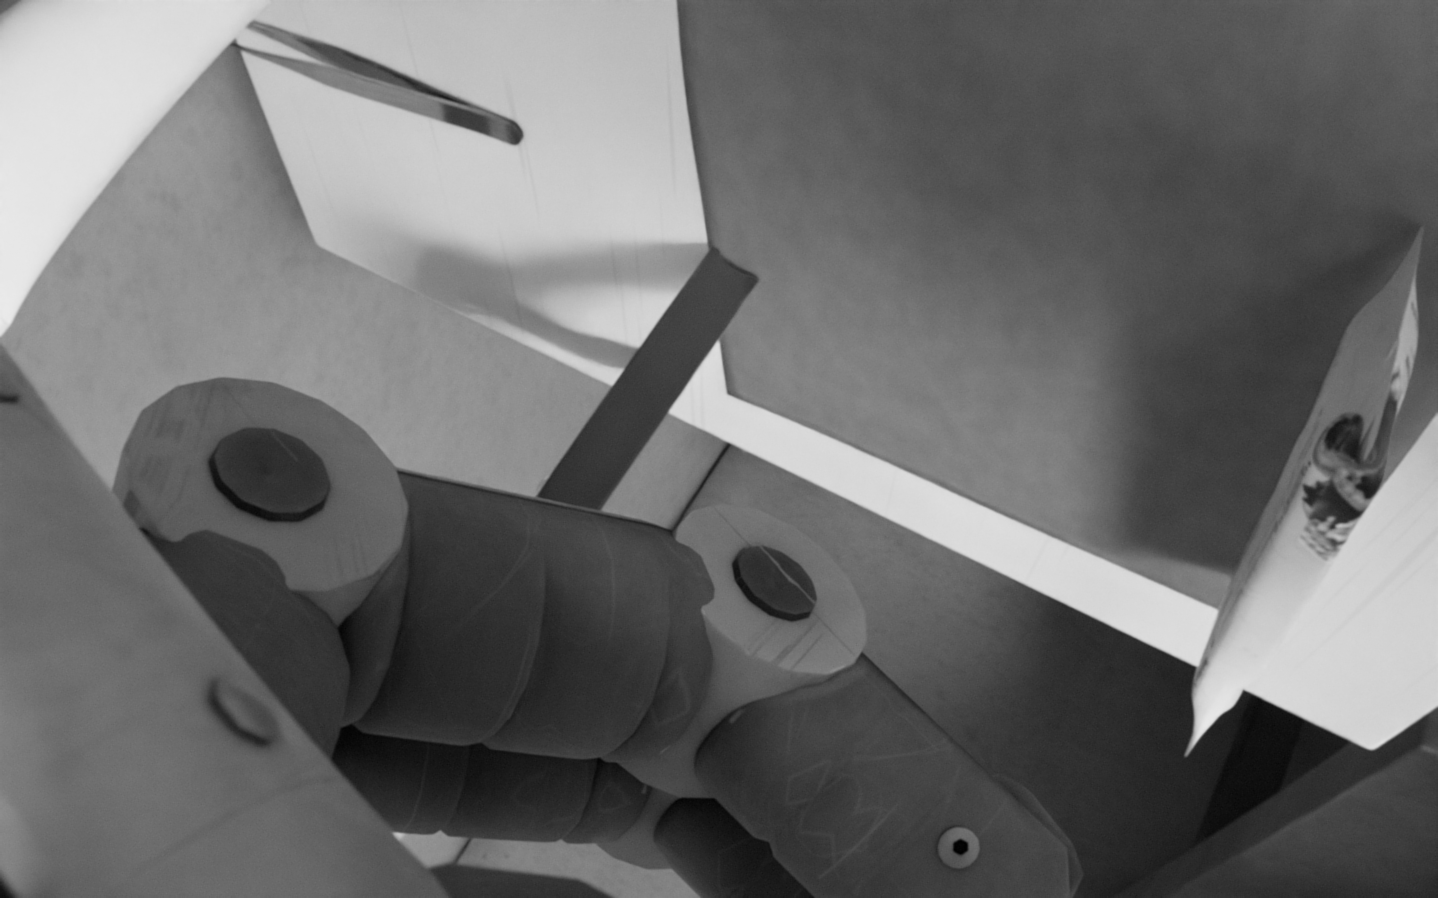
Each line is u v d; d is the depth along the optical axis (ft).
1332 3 0.655
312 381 1.889
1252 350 0.920
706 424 1.501
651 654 0.234
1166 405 1.028
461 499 0.230
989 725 3.785
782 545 0.271
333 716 0.195
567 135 1.178
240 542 0.193
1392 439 0.902
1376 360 0.710
